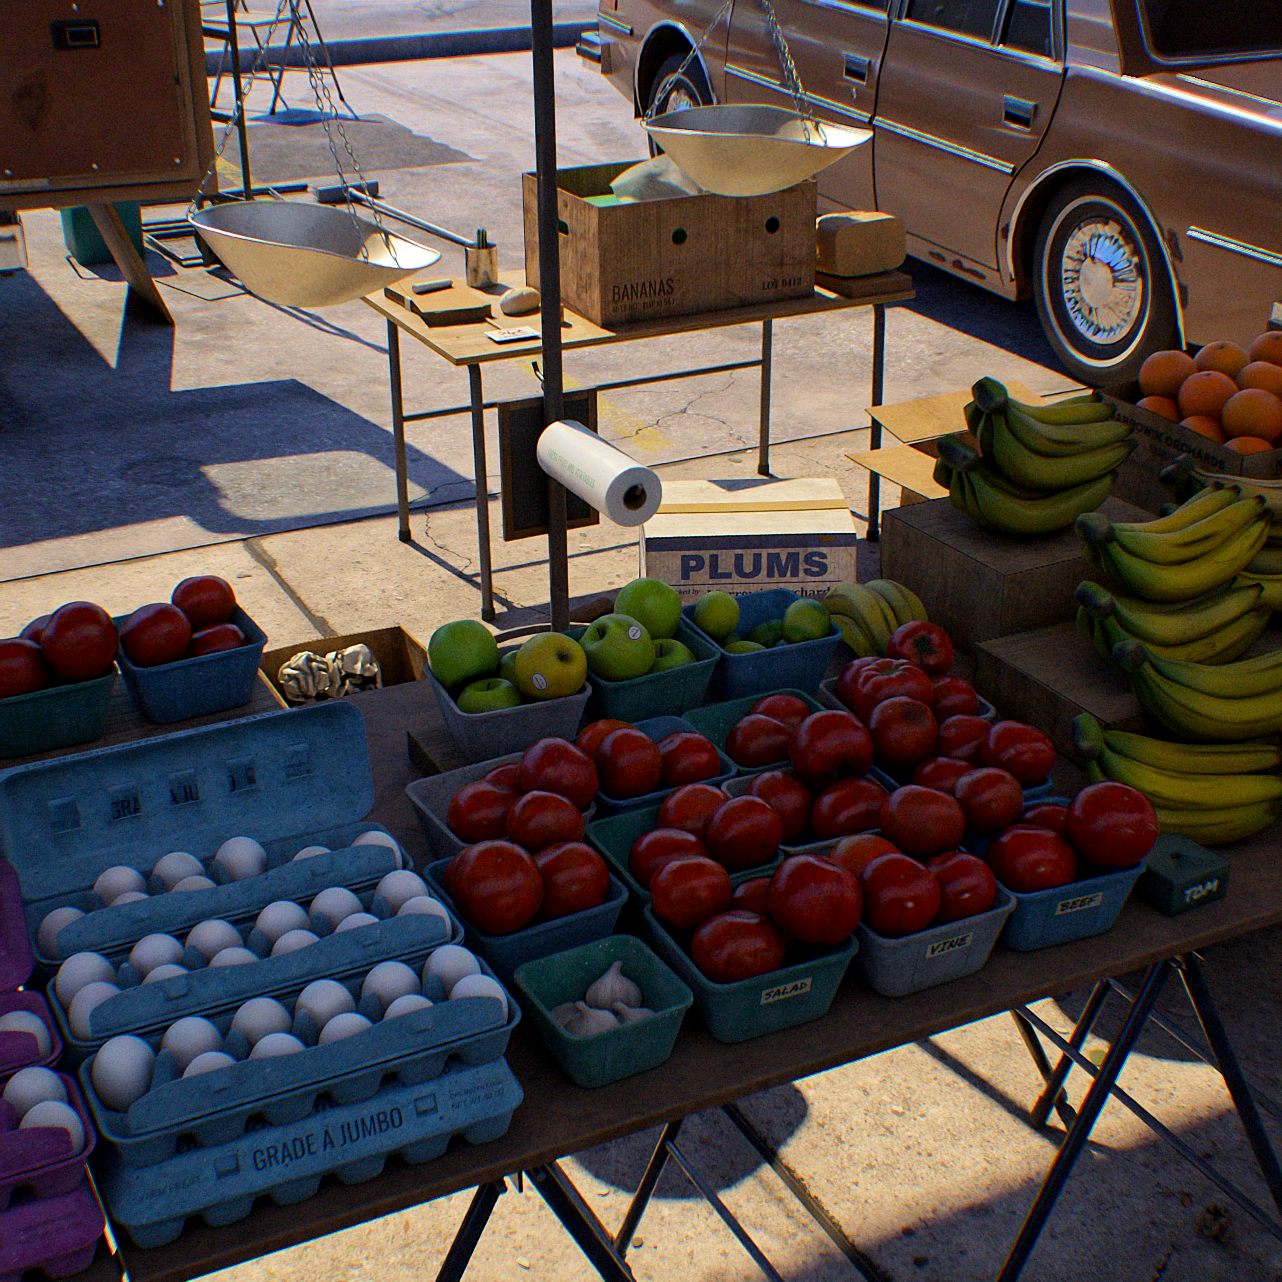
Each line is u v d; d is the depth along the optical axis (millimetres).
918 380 5748
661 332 4107
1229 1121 2669
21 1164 1321
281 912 1555
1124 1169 2583
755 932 1591
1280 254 4854
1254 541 2075
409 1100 1455
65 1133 1331
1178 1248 2447
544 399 3261
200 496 4933
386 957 1531
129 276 6705
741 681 2072
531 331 4056
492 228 7603
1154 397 2497
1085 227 5549
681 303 4166
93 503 4897
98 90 5671
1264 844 1902
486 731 1947
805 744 1841
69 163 5725
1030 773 1838
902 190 6256
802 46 6618
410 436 5339
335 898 1573
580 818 1747
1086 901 1719
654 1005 1621
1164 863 1800
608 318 4101
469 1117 1476
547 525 3377
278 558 4553
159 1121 1356
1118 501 2405
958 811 1723
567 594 3410
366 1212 1449
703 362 5939
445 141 9266
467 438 5318
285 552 4586
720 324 4164
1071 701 2037
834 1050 1612
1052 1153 2613
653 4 7544
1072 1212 2509
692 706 2066
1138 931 1767
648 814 1827
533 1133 1521
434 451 5224
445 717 2027
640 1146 2637
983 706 2021
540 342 4015
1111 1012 2900
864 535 4640
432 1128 1464
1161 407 2477
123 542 4655
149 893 1602
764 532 3659
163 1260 1398
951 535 2310
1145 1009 1807
